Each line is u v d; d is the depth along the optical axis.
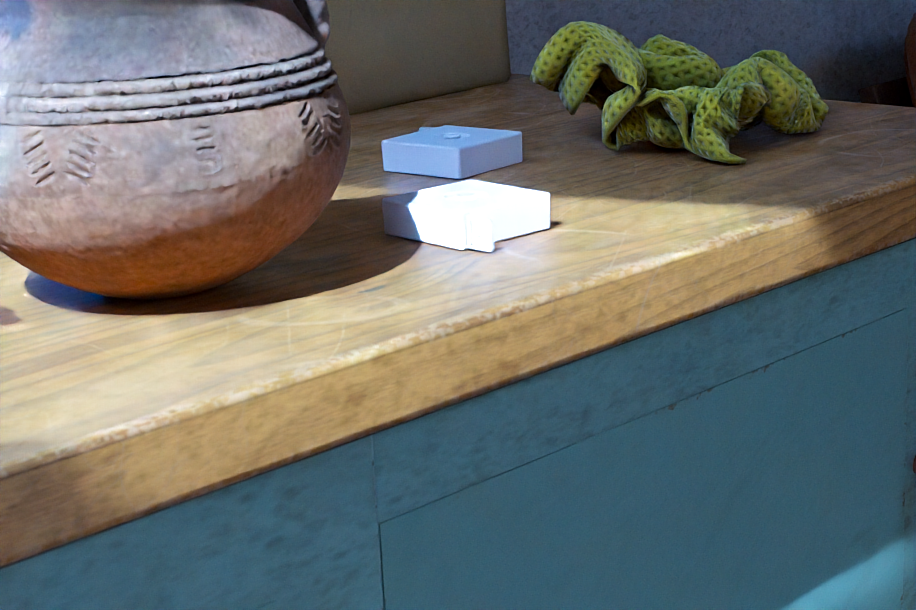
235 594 0.601
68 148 0.592
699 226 0.733
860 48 1.790
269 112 0.611
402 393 0.598
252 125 0.606
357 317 0.622
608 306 0.669
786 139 0.915
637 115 0.882
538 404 0.734
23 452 0.501
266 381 0.557
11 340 0.615
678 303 0.699
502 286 0.654
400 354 0.595
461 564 0.714
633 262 0.681
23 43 0.602
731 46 1.637
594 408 0.760
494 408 0.715
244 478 0.556
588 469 0.763
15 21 0.606
